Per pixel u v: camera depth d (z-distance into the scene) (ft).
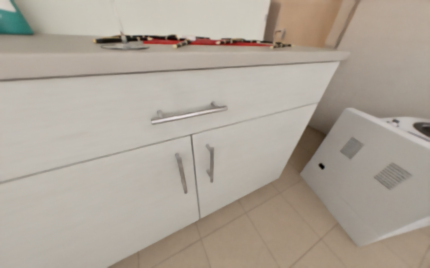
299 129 2.172
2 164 0.728
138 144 1.028
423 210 1.660
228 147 1.570
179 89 0.938
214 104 1.077
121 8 1.765
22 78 0.572
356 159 2.310
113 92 0.776
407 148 1.744
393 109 3.577
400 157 1.810
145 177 1.244
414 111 3.308
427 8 2.817
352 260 2.250
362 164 2.232
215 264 2.135
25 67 0.557
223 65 0.943
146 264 2.100
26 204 0.898
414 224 1.959
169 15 2.017
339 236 2.516
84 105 0.748
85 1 1.607
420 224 2.230
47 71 0.590
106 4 1.691
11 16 1.220
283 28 6.102
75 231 1.220
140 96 0.851
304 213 2.817
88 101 0.746
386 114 3.705
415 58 3.095
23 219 0.945
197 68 0.877
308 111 1.974
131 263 2.101
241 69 1.075
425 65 3.015
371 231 2.180
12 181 0.792
